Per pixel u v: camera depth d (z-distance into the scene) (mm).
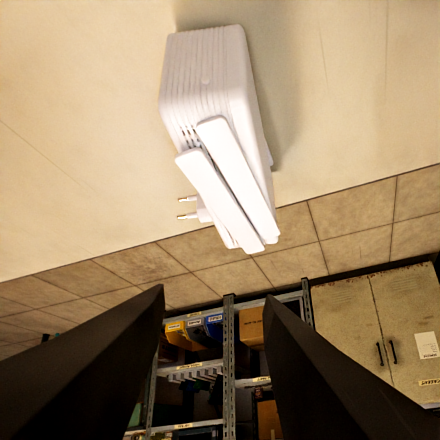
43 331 2282
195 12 159
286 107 210
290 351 74
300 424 70
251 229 200
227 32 152
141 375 77
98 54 172
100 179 250
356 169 266
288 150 241
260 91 198
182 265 1631
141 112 204
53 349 50
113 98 194
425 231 1562
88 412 51
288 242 1531
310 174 266
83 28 161
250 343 1986
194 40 151
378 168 267
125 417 70
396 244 1648
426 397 1443
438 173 1201
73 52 170
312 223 1411
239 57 142
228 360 1813
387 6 165
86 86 186
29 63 173
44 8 153
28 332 2272
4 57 169
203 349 2325
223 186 164
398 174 277
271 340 89
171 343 2112
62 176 244
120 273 1645
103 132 214
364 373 62
